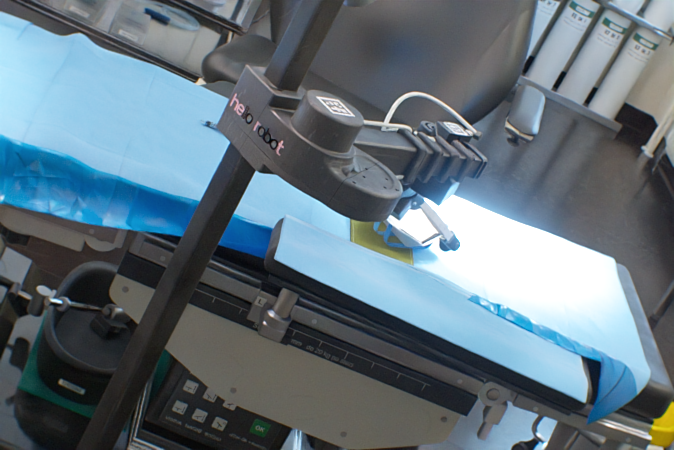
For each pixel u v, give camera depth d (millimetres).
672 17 6748
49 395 2712
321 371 2493
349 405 2523
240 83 1892
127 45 4327
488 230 2840
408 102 4063
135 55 4340
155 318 2017
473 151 2169
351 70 4069
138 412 2754
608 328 2649
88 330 2925
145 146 2464
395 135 2047
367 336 2435
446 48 4039
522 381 2275
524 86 4056
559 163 6083
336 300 2241
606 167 6361
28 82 2512
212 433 2696
